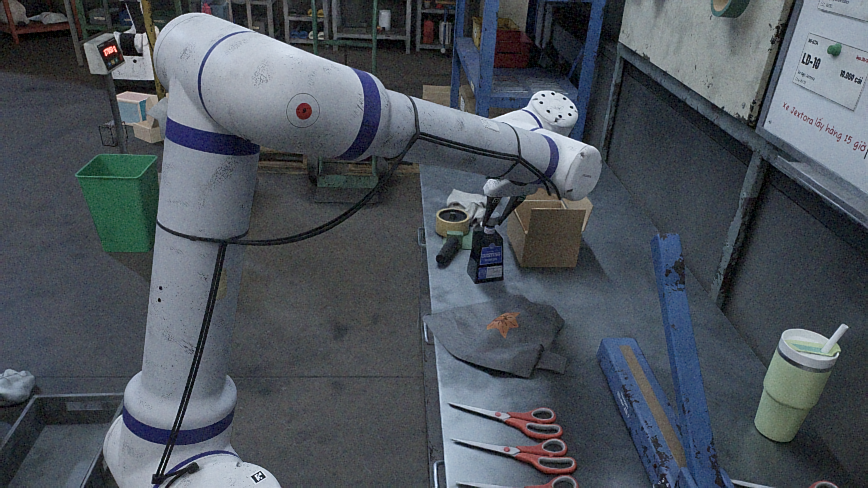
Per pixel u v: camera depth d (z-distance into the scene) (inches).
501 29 126.59
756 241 56.43
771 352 53.99
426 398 82.37
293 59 26.54
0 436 82.44
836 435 46.16
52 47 264.28
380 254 128.66
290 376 95.17
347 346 102.13
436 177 84.55
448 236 66.97
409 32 286.42
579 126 102.01
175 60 29.65
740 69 55.81
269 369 96.30
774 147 51.84
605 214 77.19
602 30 108.38
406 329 106.94
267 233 133.90
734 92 56.70
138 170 125.92
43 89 213.26
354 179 155.33
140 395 35.39
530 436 44.30
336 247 130.22
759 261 55.93
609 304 59.79
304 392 92.31
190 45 29.00
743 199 56.63
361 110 28.59
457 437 44.06
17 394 86.26
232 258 33.55
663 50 71.68
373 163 153.91
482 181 84.18
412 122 31.66
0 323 102.77
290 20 300.41
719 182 62.91
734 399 49.07
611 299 60.57
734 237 57.98
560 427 44.79
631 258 67.85
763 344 55.15
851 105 42.26
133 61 211.83
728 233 59.02
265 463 80.66
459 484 40.56
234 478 34.36
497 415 45.58
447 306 58.05
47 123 184.93
